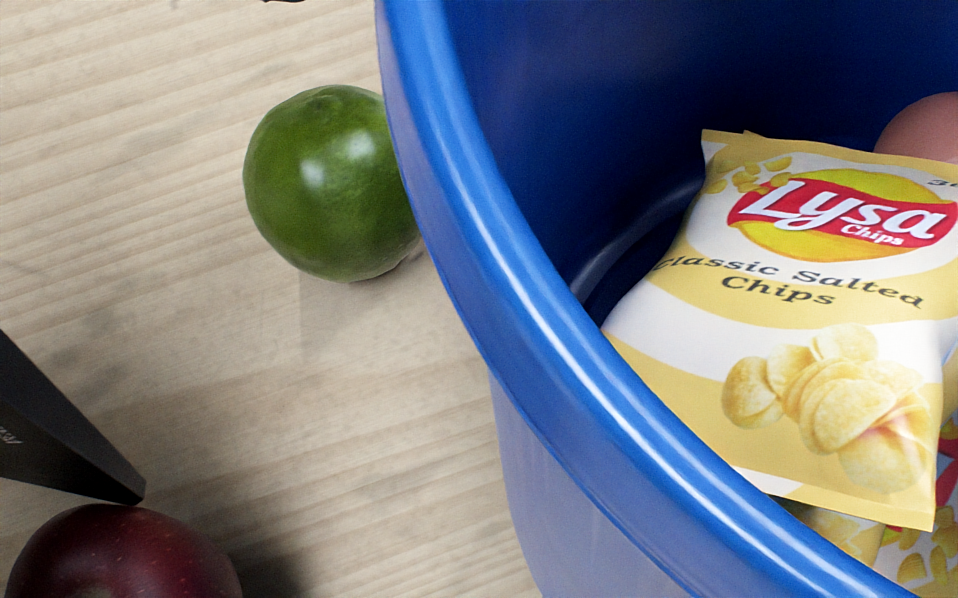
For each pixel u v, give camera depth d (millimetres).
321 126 519
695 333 425
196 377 564
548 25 400
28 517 546
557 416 215
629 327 436
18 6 627
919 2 498
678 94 524
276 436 555
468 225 213
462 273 223
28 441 432
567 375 204
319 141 516
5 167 599
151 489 549
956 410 497
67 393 563
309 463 551
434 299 574
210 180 595
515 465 392
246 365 565
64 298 577
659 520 207
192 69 614
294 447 553
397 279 577
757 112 561
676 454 199
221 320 572
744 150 513
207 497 547
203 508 545
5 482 551
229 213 589
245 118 605
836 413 399
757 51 519
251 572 536
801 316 418
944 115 499
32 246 586
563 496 322
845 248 438
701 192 494
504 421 373
